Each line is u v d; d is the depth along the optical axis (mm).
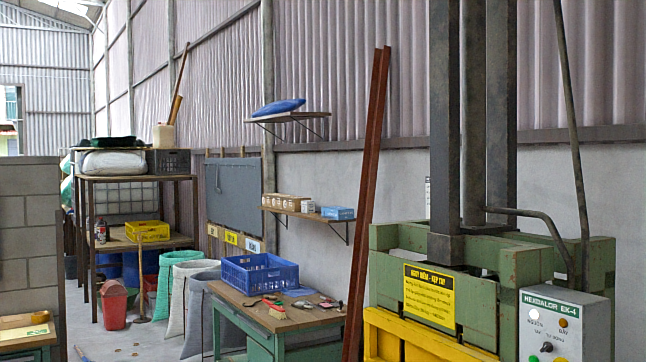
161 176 6293
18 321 3270
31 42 16008
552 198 2258
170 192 8332
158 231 6462
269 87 4652
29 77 16004
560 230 2229
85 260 6809
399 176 3182
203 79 6599
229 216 5620
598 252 1658
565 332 1360
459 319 1680
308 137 4195
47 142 16276
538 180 2317
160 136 6309
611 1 2031
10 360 2864
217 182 5938
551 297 1394
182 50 7219
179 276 5246
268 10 4625
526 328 1467
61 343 3558
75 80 16586
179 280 5257
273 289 3975
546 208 2286
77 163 7839
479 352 1615
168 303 5733
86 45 16704
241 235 5315
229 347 4928
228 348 5147
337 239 3848
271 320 3318
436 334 1766
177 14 7593
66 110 16500
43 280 3497
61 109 16446
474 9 1832
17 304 3430
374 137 3180
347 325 3243
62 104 16434
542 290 1452
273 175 4698
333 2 3825
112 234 7087
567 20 2172
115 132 13235
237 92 5629
